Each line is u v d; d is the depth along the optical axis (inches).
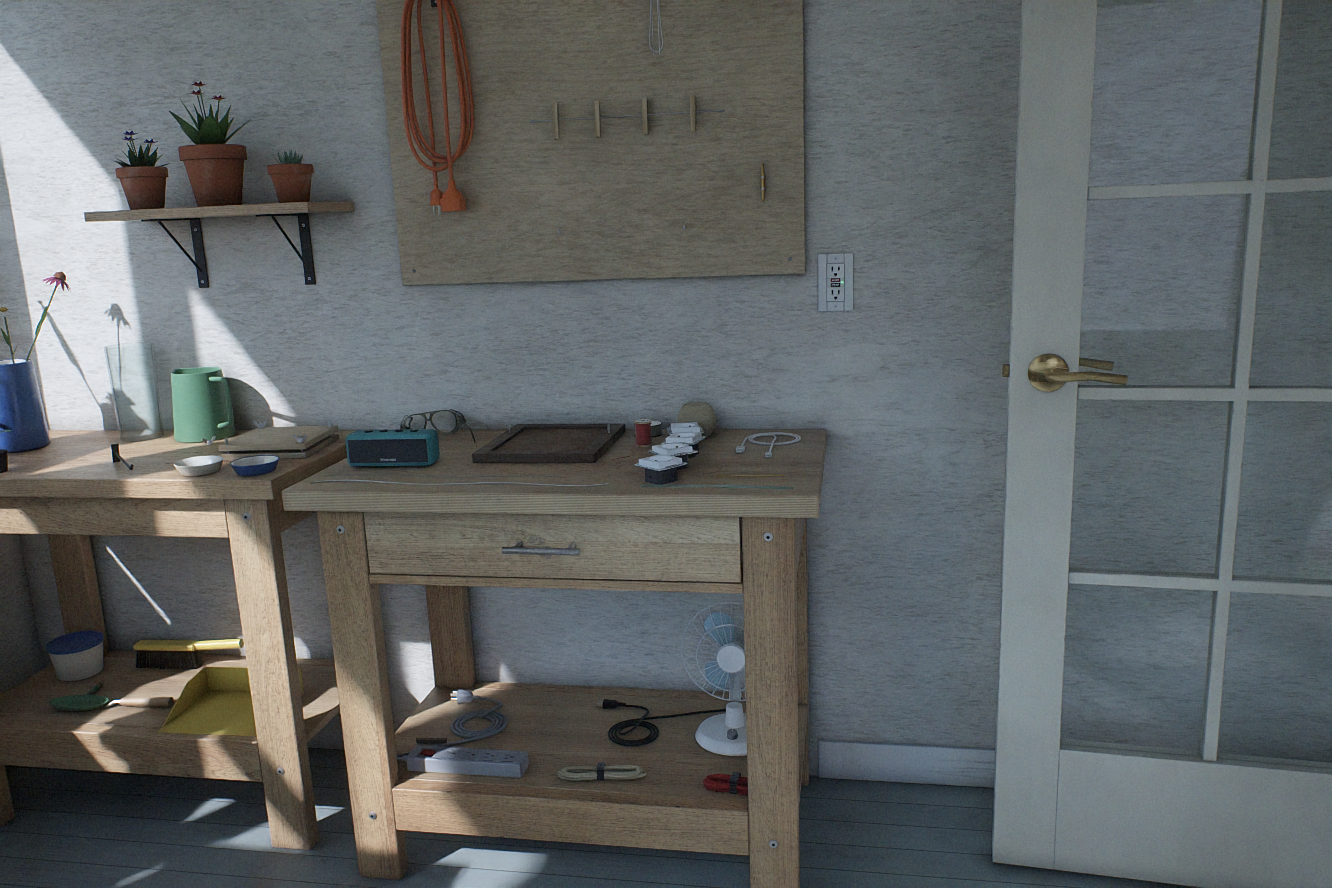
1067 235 67.91
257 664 81.68
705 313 85.31
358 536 74.41
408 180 86.61
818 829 84.90
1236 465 68.56
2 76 91.73
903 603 87.85
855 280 82.57
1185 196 65.90
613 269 85.21
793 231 81.96
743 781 76.85
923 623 87.94
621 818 75.77
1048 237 68.24
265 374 93.69
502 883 79.71
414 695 98.48
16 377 88.55
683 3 79.59
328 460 84.35
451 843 85.08
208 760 84.62
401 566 74.33
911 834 83.71
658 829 75.42
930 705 89.47
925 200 80.27
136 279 93.85
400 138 85.93
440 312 89.39
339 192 88.58
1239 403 67.67
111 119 90.80
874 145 80.03
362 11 84.75
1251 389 67.32
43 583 103.22
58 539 99.45
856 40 78.57
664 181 82.87
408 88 82.86
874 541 87.09
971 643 87.58
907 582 87.38
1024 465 71.92
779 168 81.07
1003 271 80.42
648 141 82.39
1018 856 78.49
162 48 88.51
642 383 87.60
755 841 74.23
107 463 83.74
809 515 66.45
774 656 70.77
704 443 82.01
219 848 85.71
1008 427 71.64
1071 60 65.57
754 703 71.82
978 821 85.08
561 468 75.90
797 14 78.32
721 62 80.07
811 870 79.73
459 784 78.95
